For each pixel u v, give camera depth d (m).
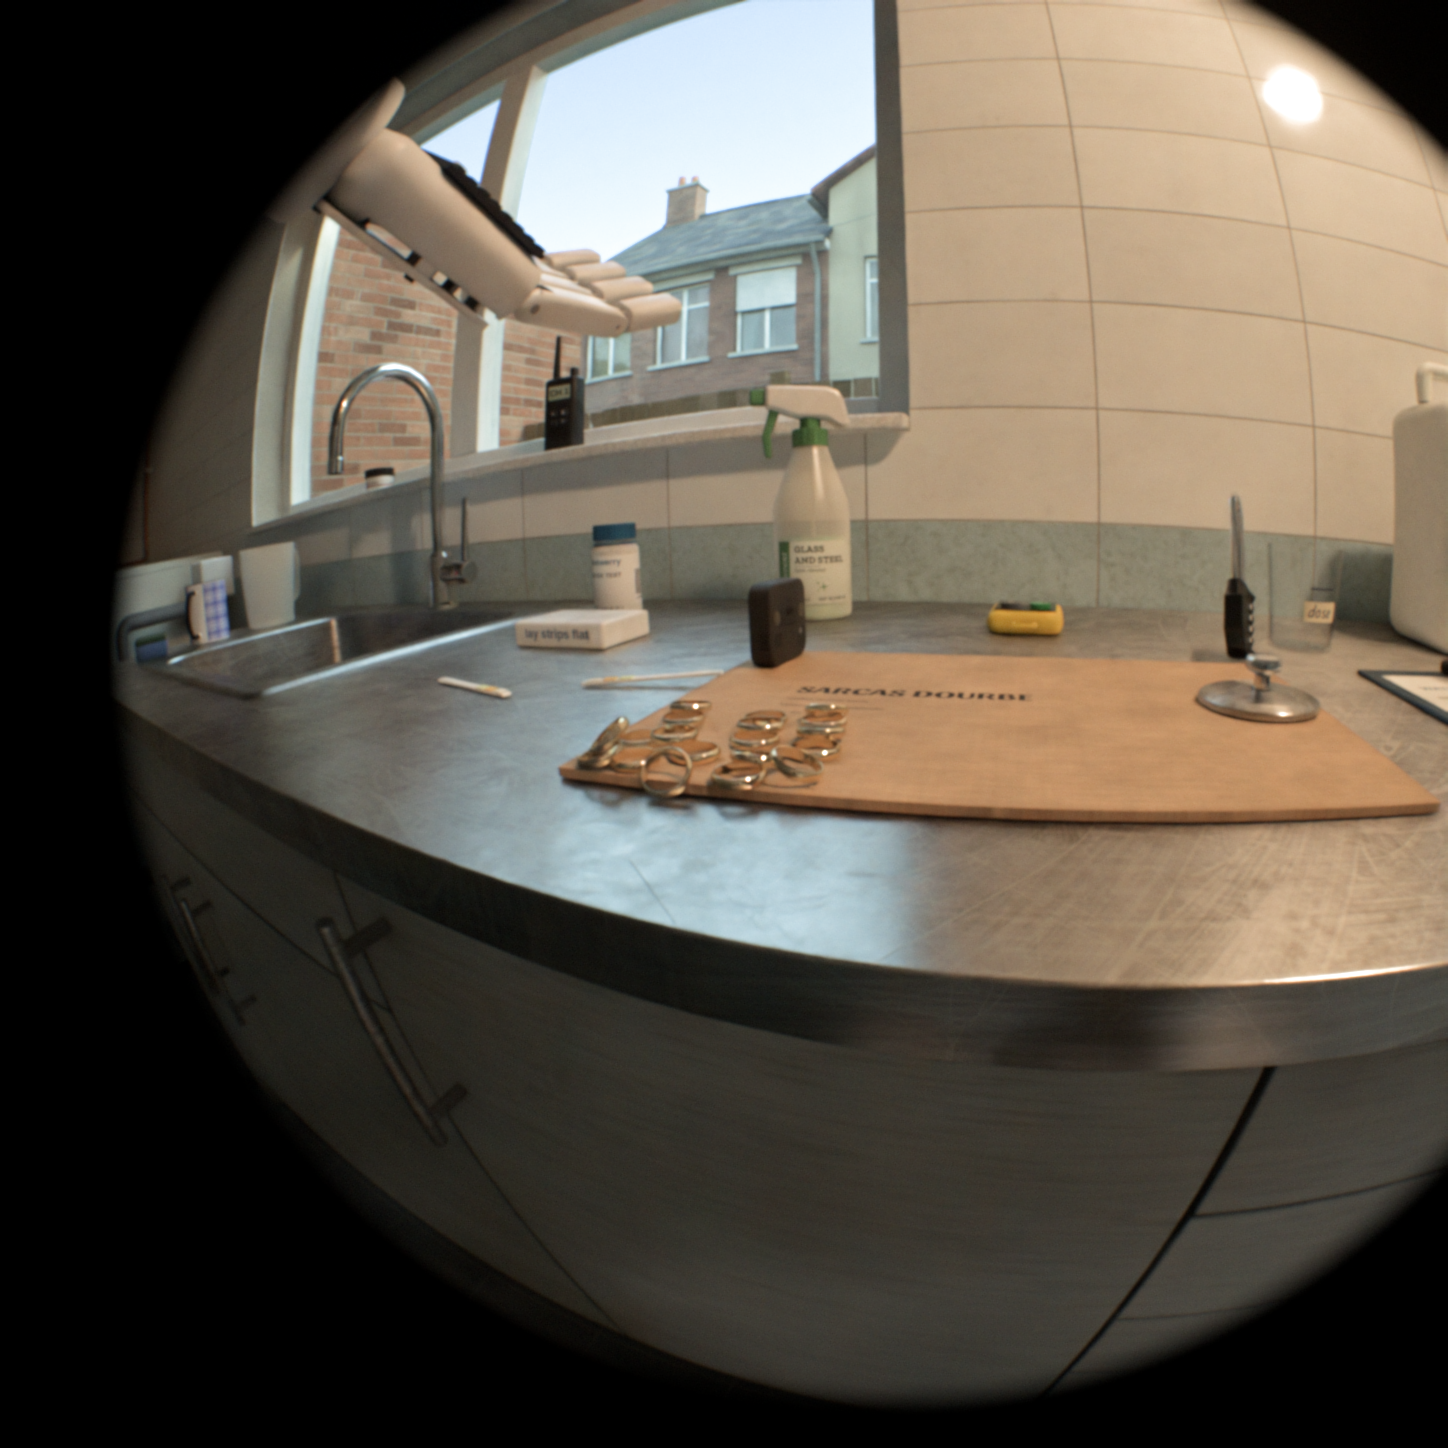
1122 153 0.581
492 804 0.222
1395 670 0.386
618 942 0.162
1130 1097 0.181
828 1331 0.283
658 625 0.628
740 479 0.778
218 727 0.285
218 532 1.173
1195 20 0.487
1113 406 0.661
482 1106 0.292
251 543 1.114
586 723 0.324
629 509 0.822
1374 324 0.552
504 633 0.610
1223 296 0.599
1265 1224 0.183
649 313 0.233
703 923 0.159
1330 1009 0.119
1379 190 0.496
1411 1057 0.153
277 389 1.088
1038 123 0.594
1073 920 0.158
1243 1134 0.175
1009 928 0.156
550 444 0.853
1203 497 0.658
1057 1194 0.200
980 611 0.679
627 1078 0.237
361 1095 0.382
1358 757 0.235
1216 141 0.544
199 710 0.318
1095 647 0.495
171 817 0.406
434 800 0.221
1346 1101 0.163
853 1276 0.248
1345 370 0.579
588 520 0.840
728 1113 0.227
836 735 0.274
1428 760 0.234
